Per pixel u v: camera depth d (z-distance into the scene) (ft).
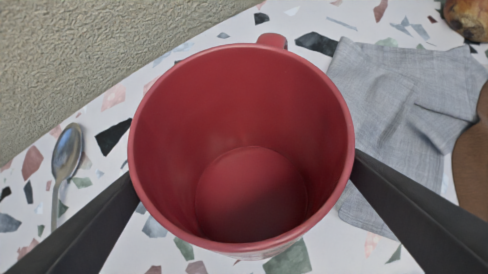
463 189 0.782
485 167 0.781
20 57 1.233
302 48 1.136
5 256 1.019
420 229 0.170
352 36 1.116
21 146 1.689
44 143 1.228
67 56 1.407
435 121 0.895
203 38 1.267
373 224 0.803
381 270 0.756
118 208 0.248
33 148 1.234
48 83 1.463
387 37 1.083
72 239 0.175
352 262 0.786
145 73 1.253
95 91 1.734
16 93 1.373
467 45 0.935
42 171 1.161
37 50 1.265
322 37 1.141
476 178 0.785
